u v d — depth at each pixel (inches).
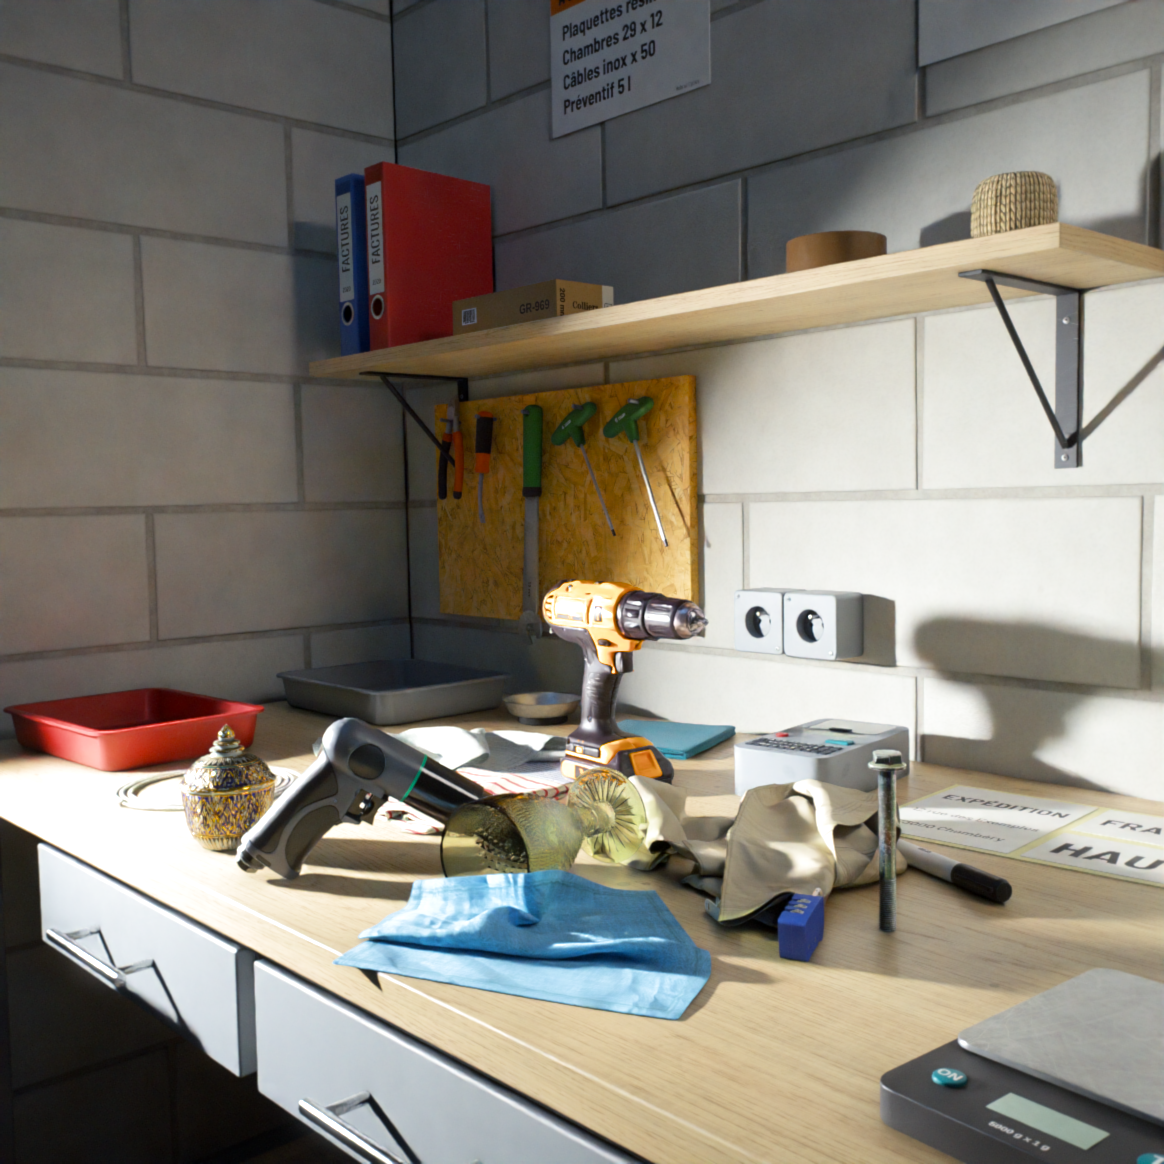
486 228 73.69
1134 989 26.81
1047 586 49.96
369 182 69.20
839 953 32.02
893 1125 22.87
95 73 68.19
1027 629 50.72
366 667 77.14
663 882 38.18
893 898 33.48
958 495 52.74
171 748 57.35
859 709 57.04
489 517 75.46
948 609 53.32
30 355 66.40
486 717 67.96
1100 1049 23.98
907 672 55.15
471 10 74.63
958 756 53.41
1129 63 46.46
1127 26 46.34
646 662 67.12
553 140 70.01
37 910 67.80
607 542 67.87
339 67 78.35
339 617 79.87
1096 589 48.50
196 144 72.17
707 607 63.62
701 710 64.34
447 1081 31.46
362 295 71.24
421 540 82.05
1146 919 34.19
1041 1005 26.05
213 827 42.02
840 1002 28.95
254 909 36.45
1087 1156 20.54
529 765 55.19
